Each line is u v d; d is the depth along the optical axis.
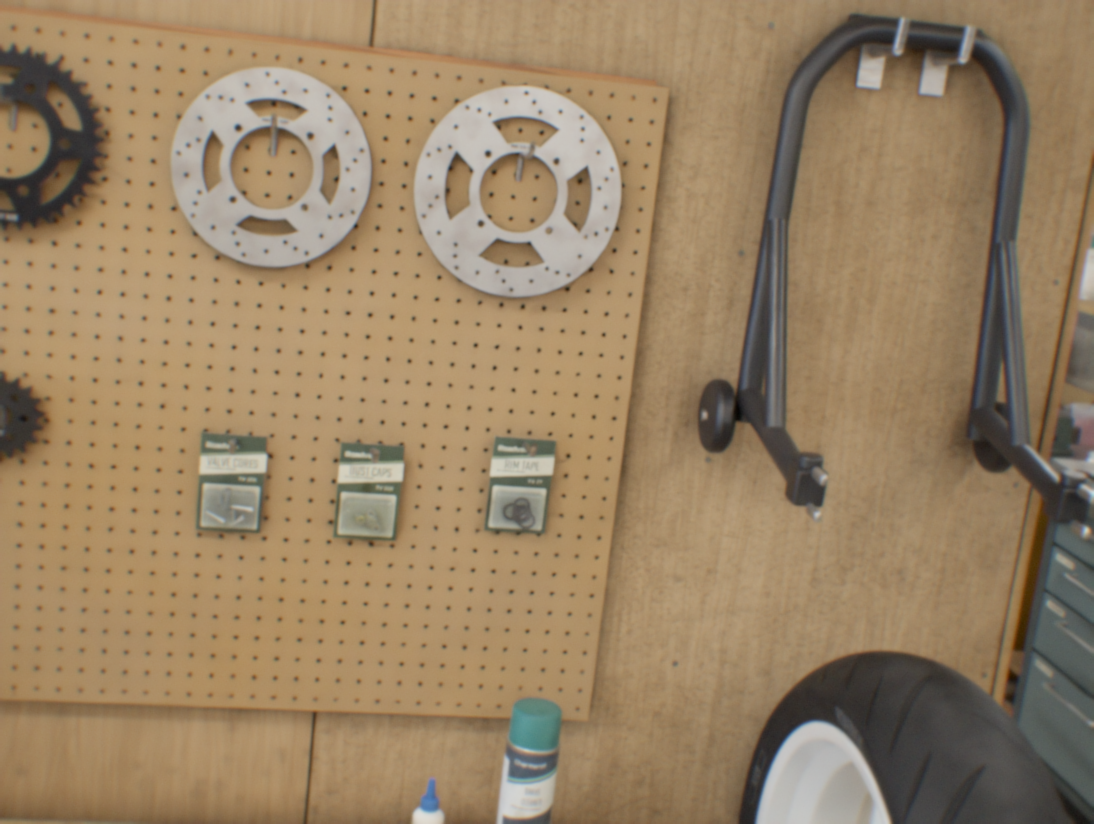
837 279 1.757
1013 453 1.650
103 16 1.564
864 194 1.738
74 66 1.554
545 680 1.799
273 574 1.715
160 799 1.777
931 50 1.705
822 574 1.843
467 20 1.622
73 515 1.663
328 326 1.658
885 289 1.769
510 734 1.712
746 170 1.709
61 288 1.604
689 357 1.751
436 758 1.820
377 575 1.735
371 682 1.765
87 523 1.668
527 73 1.628
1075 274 1.798
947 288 1.781
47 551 1.668
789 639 1.857
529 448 1.672
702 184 1.705
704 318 1.743
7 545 1.660
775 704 1.875
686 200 1.706
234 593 1.713
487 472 1.726
